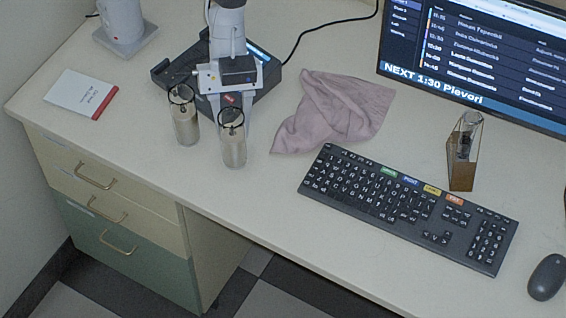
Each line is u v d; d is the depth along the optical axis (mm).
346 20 2034
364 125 1837
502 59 1604
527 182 1767
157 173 1789
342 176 1762
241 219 1723
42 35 1928
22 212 2162
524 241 1686
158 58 1976
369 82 1926
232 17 1620
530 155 1807
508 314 1595
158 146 1830
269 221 1719
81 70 1958
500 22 1536
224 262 2292
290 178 1779
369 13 2054
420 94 1907
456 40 1622
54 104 1894
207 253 2140
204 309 2309
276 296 2435
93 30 2031
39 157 2057
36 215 2228
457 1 1545
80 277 2475
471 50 1624
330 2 2077
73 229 2325
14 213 2130
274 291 2445
